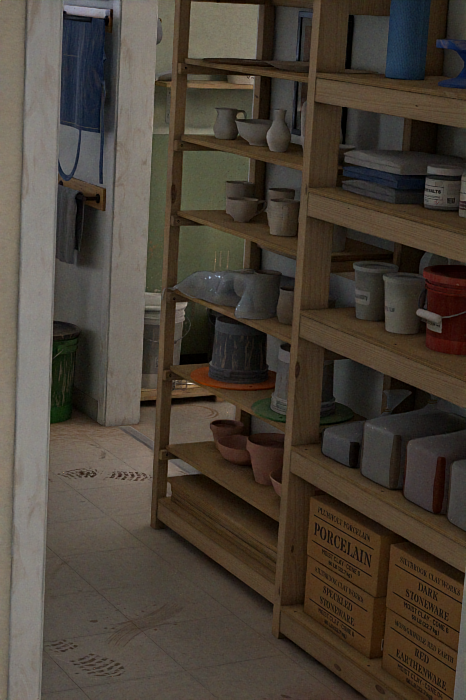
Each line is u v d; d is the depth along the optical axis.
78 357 6.814
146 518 5.504
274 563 4.736
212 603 4.787
